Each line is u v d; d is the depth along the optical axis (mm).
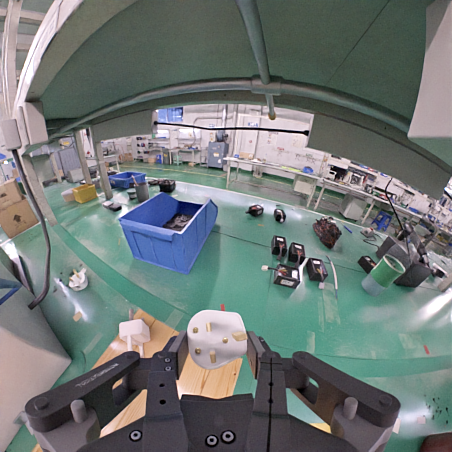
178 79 241
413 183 228
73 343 157
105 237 444
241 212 730
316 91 136
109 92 247
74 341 161
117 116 426
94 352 162
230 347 92
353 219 3003
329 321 274
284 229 631
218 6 59
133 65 155
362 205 2613
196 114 5314
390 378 129
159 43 112
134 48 110
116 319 231
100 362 152
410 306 271
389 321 246
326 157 2744
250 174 5678
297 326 269
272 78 143
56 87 128
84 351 156
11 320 65
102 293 270
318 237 604
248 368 196
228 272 396
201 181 3991
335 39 72
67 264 305
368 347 203
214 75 225
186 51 139
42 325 133
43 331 122
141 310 262
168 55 145
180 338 86
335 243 547
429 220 1729
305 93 145
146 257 373
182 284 343
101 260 354
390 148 223
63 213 538
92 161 5480
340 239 610
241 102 313
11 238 297
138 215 378
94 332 192
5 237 285
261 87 157
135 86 247
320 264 402
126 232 333
